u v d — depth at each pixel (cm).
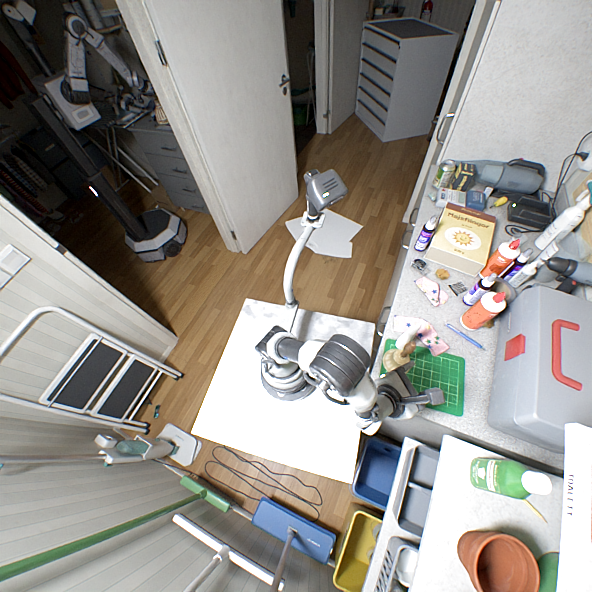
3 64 194.4
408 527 69.2
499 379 63.4
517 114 88.7
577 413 46.3
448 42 217.9
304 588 82.3
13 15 95.0
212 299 197.1
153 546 69.0
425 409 65.2
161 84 111.8
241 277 205.8
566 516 23.3
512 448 58.4
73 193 277.1
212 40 110.7
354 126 318.2
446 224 89.0
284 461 68.2
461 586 44.3
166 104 120.1
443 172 101.2
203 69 114.3
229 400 77.8
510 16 68.6
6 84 201.1
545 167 98.2
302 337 86.6
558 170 96.7
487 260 80.5
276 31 137.9
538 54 72.6
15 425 89.8
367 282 193.8
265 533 113.5
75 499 70.5
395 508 73.3
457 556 47.0
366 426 42.5
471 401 65.0
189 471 135.9
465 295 78.9
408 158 273.2
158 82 111.1
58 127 127.1
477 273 83.2
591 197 67.9
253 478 134.0
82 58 107.1
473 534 45.5
